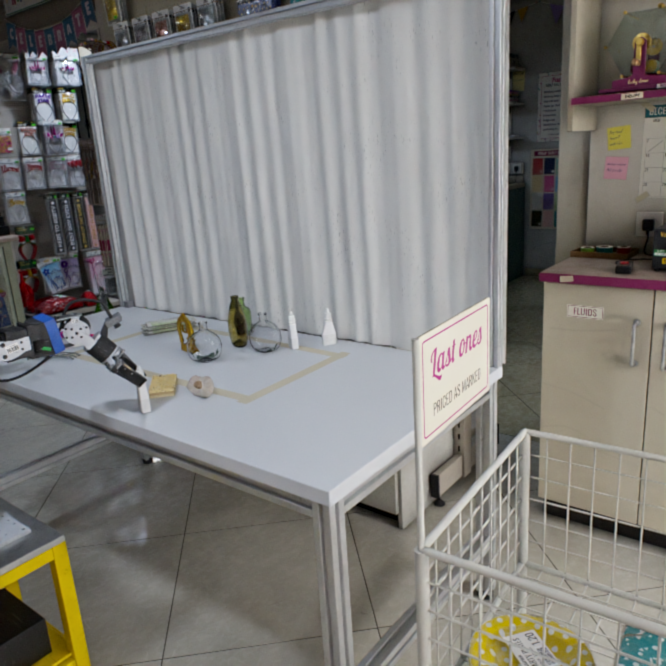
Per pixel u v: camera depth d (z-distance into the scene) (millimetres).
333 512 1169
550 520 2247
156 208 2450
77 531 2367
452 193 1683
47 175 5072
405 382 1633
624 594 1156
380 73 1726
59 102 5023
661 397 1887
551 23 5557
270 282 2170
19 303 4264
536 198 6016
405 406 1483
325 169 1915
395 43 1669
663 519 1975
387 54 1693
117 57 2333
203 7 2614
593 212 2272
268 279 2171
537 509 2319
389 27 1668
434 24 1598
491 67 1497
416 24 1628
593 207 2268
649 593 1863
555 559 2039
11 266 4193
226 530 2313
